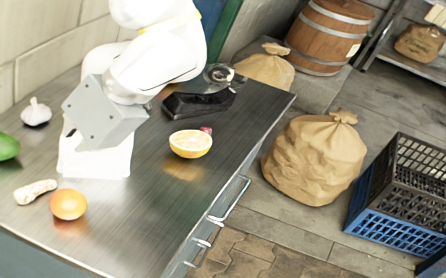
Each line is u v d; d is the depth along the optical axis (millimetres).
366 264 1947
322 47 2317
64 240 681
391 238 2088
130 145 774
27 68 828
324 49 2326
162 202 800
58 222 701
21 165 755
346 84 3053
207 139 885
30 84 880
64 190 680
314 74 2503
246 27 2316
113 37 1102
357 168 1920
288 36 2425
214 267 1716
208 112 1010
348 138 1825
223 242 1814
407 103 3132
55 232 685
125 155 754
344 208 2157
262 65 1953
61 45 894
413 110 3083
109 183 793
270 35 3038
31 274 820
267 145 2321
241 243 1837
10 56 740
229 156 936
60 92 928
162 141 911
